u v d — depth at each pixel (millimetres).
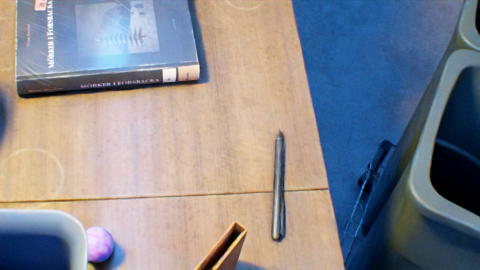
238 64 857
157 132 791
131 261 702
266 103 828
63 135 777
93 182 748
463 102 1026
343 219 1771
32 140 769
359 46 2102
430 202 824
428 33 2163
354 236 1624
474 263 904
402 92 2020
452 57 957
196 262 709
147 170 763
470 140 1085
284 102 832
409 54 2105
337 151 1884
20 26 821
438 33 2168
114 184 749
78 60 801
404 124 1957
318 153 797
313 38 2102
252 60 863
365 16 2175
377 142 1913
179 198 748
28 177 743
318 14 2159
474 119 1045
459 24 996
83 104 802
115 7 852
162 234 722
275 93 838
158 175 761
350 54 2081
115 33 829
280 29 896
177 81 834
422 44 2134
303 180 775
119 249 708
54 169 752
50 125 782
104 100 808
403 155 1323
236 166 777
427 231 903
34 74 785
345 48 2092
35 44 808
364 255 1187
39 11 837
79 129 783
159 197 747
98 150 770
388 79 2042
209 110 815
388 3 2218
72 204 731
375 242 1107
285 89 843
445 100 913
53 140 772
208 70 847
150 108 808
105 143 776
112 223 723
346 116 1952
